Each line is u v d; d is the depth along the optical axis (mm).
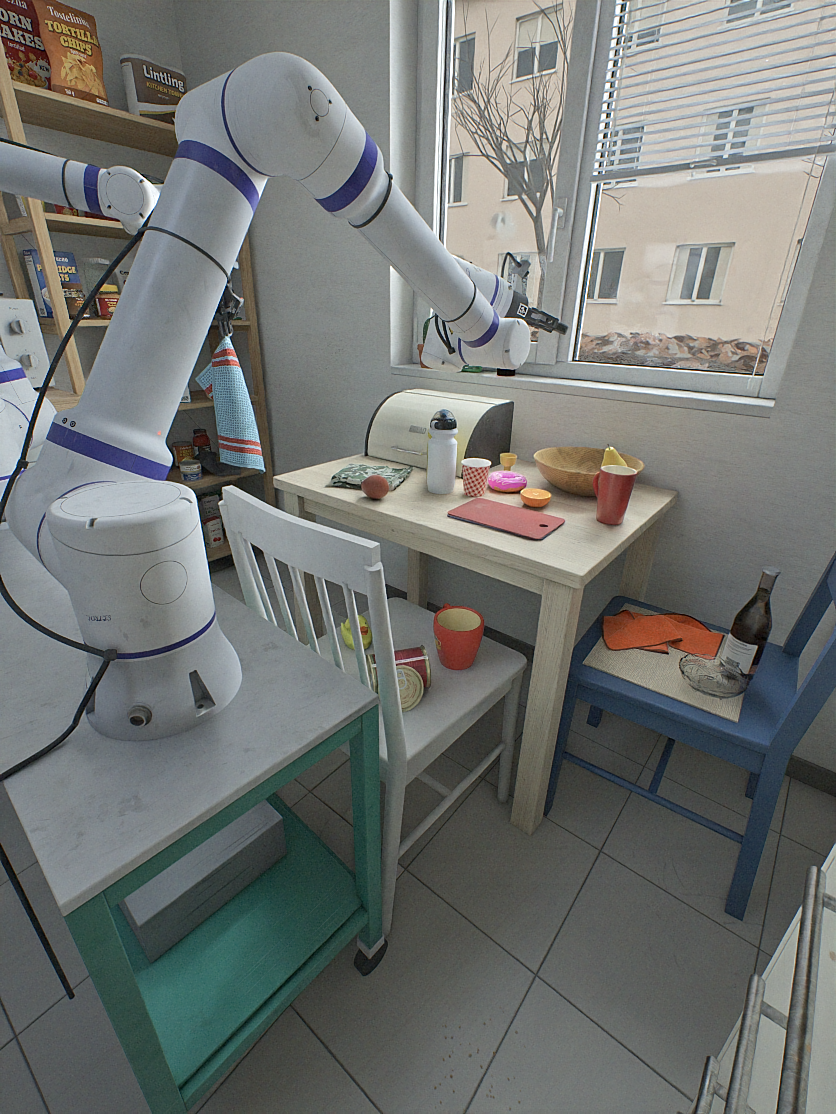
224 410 1500
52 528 563
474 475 1286
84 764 612
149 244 706
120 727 639
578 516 1205
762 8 1085
